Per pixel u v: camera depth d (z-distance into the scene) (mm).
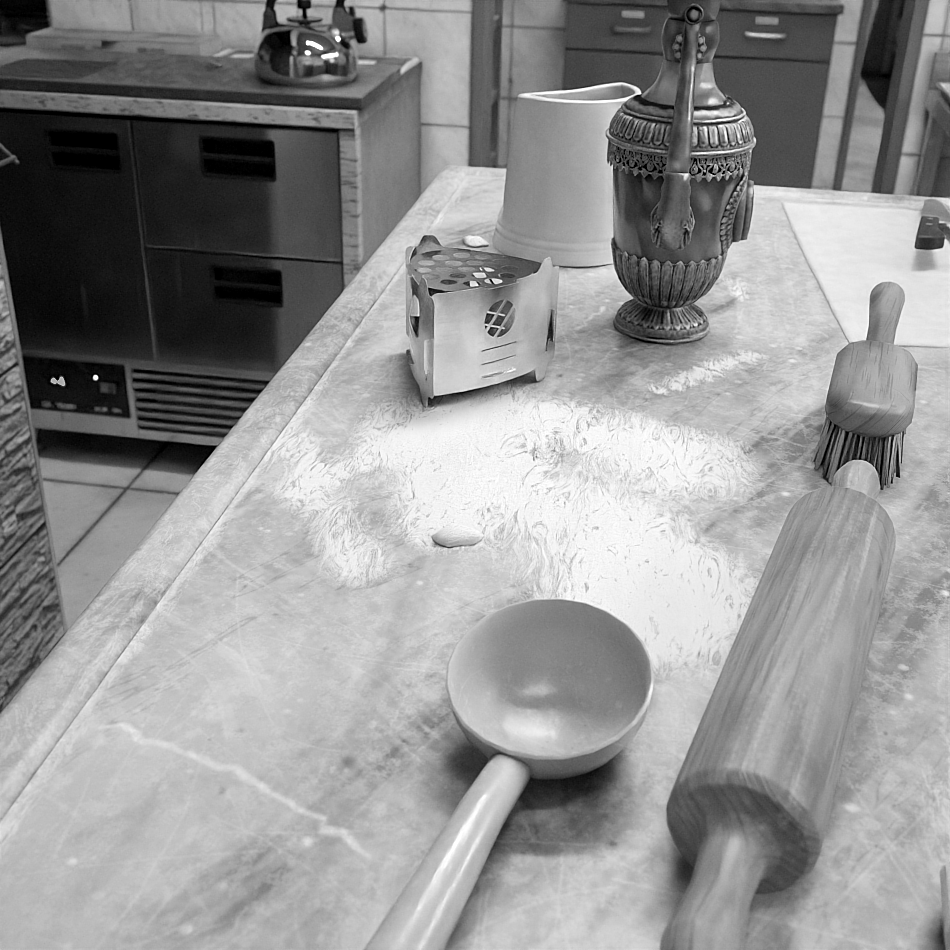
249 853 548
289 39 2347
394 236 1377
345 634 700
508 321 1044
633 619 720
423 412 971
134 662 672
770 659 578
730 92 4087
